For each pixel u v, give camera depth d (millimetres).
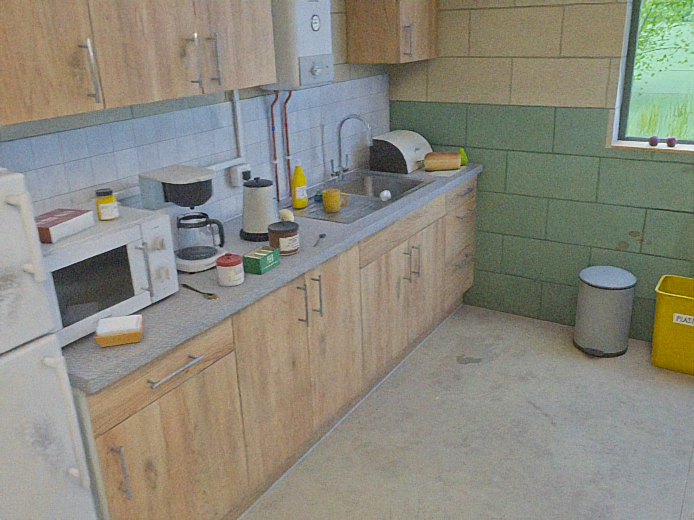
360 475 2580
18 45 1590
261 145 2932
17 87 1605
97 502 1712
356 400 3028
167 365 1840
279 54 2693
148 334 1799
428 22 3479
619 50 3164
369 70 3654
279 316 2274
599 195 3431
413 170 3605
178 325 1847
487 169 3717
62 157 2087
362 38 3348
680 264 3325
